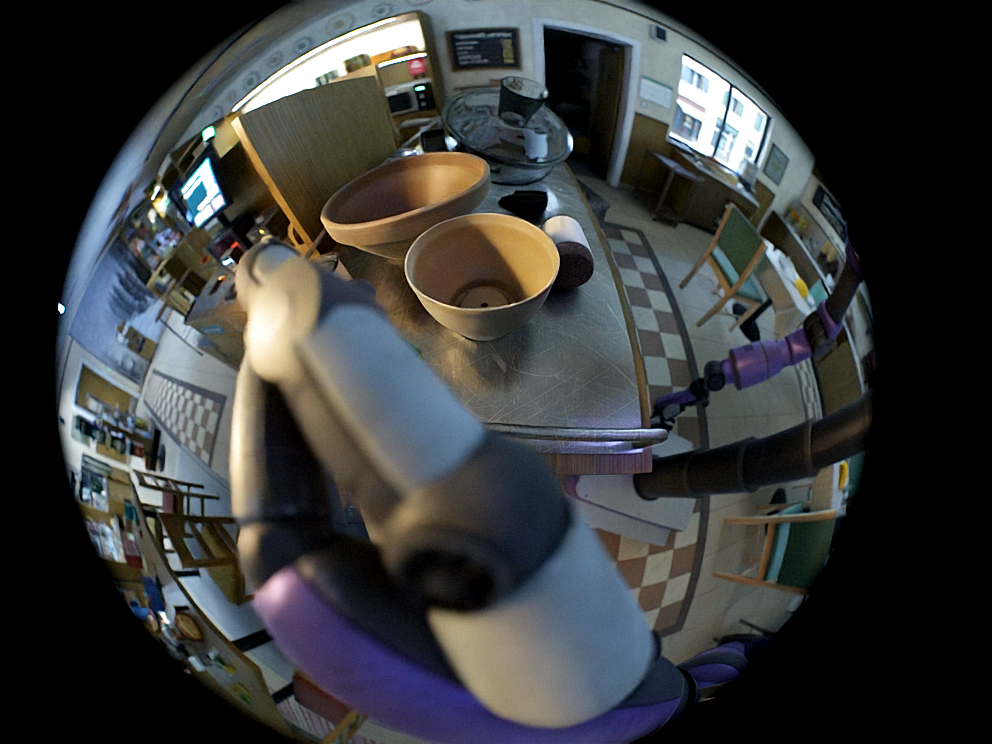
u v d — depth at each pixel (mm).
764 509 602
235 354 1049
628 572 817
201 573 816
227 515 1112
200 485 1183
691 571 694
